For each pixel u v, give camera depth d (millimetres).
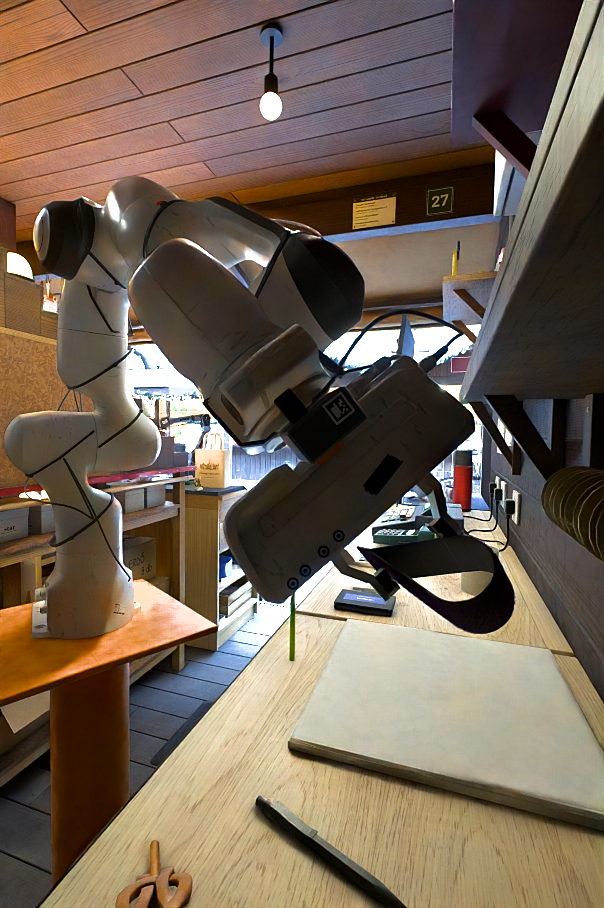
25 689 590
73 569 743
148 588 976
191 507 2389
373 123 1578
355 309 395
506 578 277
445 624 741
